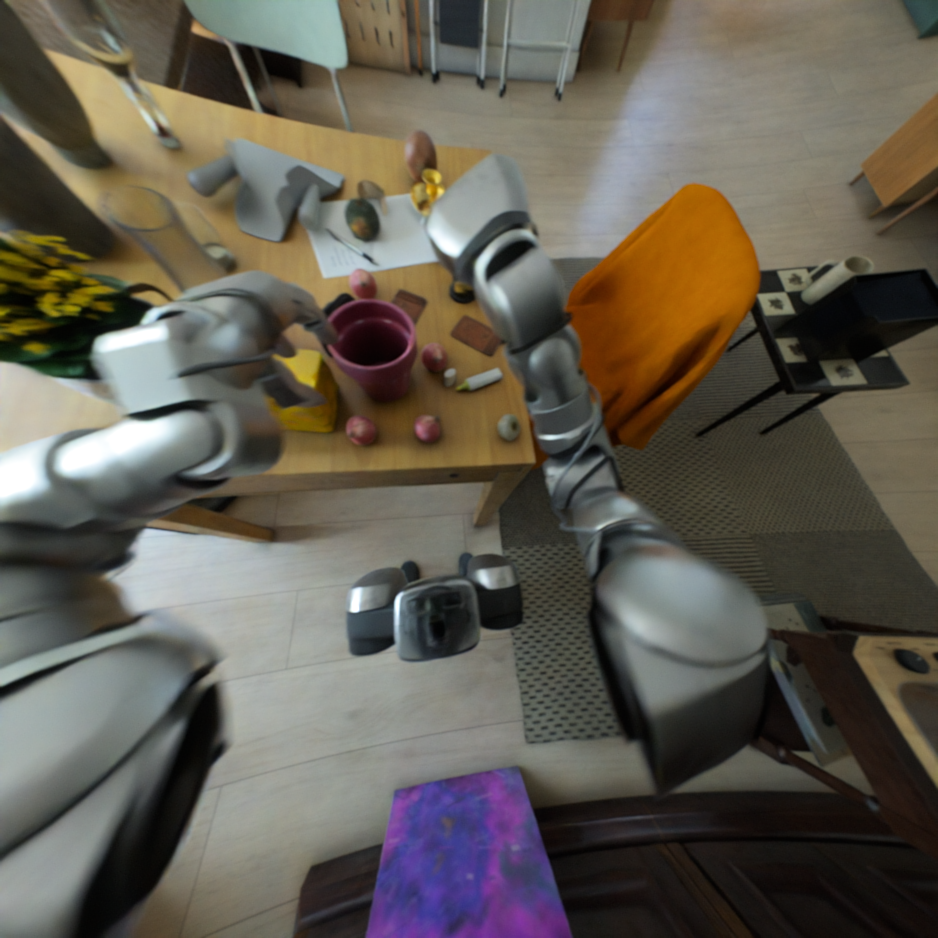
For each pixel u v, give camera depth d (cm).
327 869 92.1
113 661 14.1
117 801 11.8
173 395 18.9
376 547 121.5
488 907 71.6
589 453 30.7
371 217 68.4
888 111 241.5
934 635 78.7
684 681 13.5
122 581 111.6
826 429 159.3
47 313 37.9
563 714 109.1
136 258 63.5
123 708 12.9
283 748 100.6
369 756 101.4
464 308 68.6
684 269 82.7
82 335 39.3
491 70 227.4
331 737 102.1
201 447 19.4
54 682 13.4
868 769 78.7
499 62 225.2
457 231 25.4
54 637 15.7
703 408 158.3
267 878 93.2
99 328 40.1
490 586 53.7
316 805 97.5
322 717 103.4
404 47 211.7
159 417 19.4
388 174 79.3
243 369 21.8
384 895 75.5
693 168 218.9
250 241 68.1
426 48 218.7
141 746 12.8
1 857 11.0
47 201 56.3
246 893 92.4
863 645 73.2
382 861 81.6
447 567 121.5
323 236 70.9
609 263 100.4
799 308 127.3
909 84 249.8
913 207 196.7
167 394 18.9
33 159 55.2
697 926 76.9
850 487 149.6
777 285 130.8
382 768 100.8
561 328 23.5
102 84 75.5
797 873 88.7
